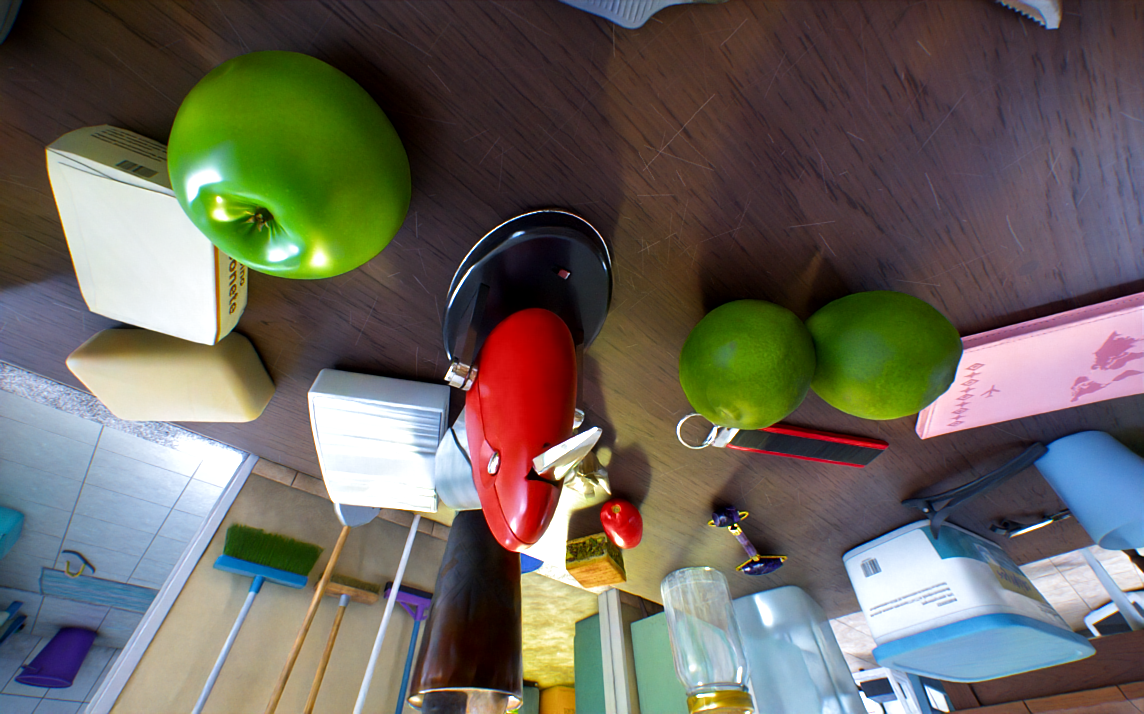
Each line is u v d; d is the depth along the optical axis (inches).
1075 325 10.75
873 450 14.36
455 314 9.54
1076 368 11.66
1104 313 10.65
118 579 91.17
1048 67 7.52
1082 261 10.08
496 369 7.20
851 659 142.82
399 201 7.04
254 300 10.33
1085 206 9.20
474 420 7.18
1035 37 7.24
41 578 89.50
